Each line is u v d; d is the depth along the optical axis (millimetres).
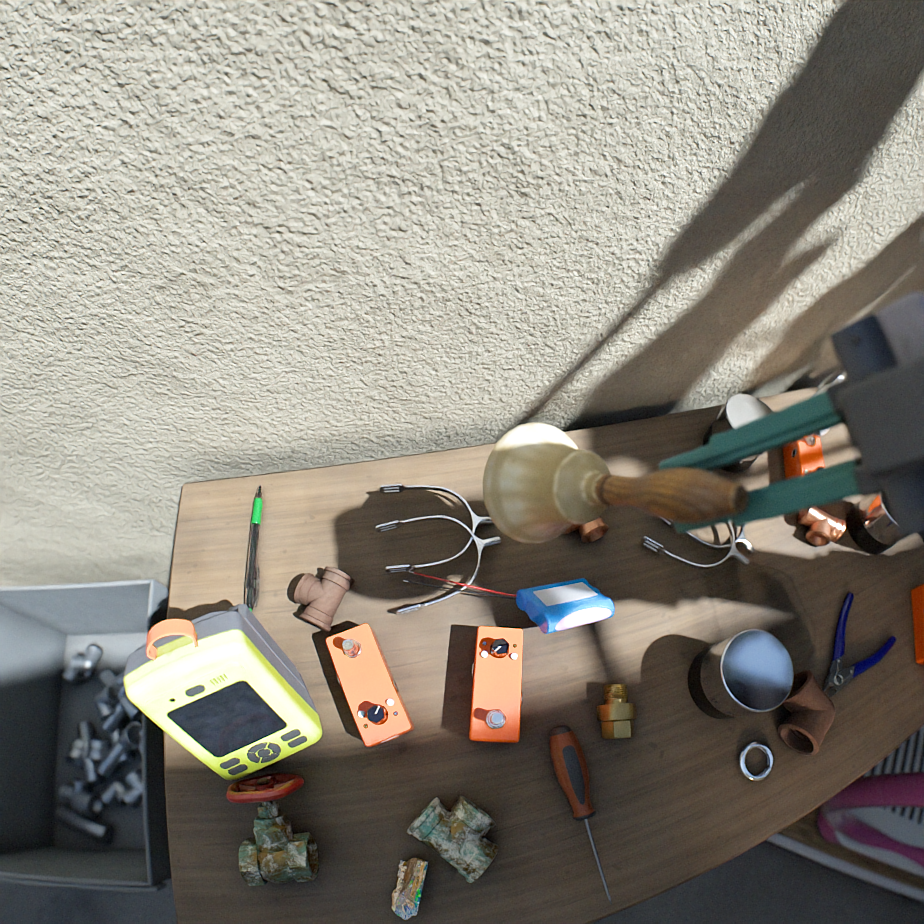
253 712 250
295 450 473
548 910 236
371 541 425
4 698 427
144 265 273
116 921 470
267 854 214
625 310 453
